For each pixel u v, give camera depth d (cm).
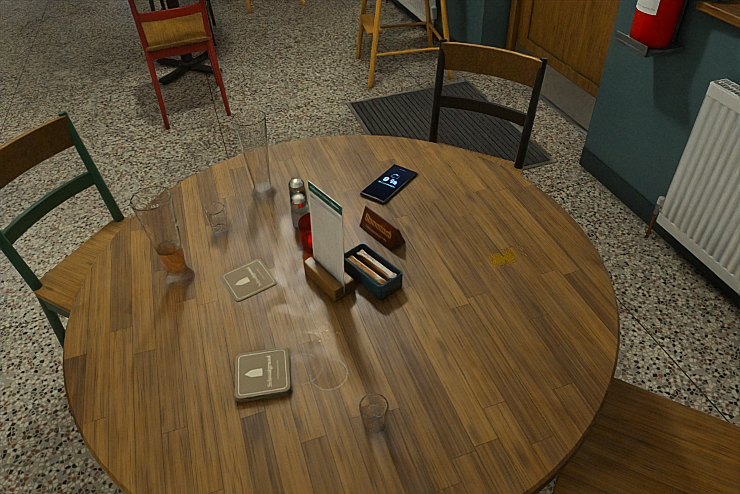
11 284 221.0
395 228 115.7
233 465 83.0
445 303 106.1
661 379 177.2
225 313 106.1
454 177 137.2
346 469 82.0
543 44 312.6
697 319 195.2
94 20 455.1
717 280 205.2
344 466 82.4
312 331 102.1
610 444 113.2
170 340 101.6
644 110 221.0
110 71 374.7
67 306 148.0
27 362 191.1
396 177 136.5
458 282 110.2
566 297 106.1
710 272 207.6
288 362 95.5
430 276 111.7
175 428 88.0
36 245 238.8
